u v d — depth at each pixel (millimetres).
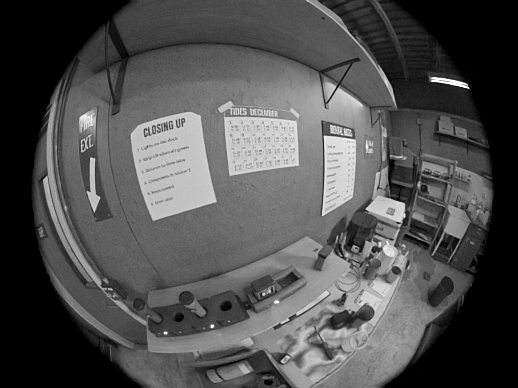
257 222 482
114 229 227
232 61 290
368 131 847
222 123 343
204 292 363
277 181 482
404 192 1377
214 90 301
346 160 691
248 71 325
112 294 165
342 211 817
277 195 497
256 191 450
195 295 344
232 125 357
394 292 313
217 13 103
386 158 1406
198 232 381
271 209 499
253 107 370
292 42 261
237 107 348
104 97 117
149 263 305
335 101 555
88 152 134
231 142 369
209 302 281
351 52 239
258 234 498
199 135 320
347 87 571
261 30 202
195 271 401
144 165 260
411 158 1082
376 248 576
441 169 761
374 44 533
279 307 308
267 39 250
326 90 507
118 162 213
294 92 426
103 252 194
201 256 402
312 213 633
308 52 312
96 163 163
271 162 450
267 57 334
